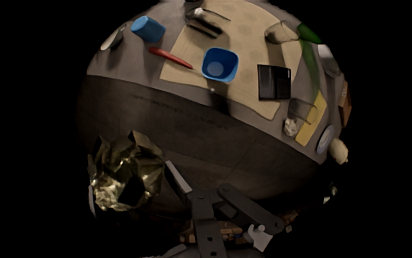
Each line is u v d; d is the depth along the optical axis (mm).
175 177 71
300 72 242
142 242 1768
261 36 189
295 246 2476
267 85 271
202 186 1702
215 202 63
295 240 3072
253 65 242
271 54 220
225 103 298
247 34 189
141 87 850
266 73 252
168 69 233
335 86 242
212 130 1173
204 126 1142
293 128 297
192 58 225
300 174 1997
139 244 1558
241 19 158
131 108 943
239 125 1166
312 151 462
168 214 2588
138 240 1709
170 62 223
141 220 2636
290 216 1402
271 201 2590
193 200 57
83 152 1166
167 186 1676
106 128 1003
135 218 2354
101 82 661
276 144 1360
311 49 175
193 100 286
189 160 1371
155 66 222
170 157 1327
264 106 308
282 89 266
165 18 135
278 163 1588
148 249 1607
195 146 1264
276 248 2782
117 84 759
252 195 2089
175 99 968
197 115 1073
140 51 184
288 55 214
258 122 336
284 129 333
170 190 1749
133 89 841
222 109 306
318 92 272
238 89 278
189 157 1345
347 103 282
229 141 1264
